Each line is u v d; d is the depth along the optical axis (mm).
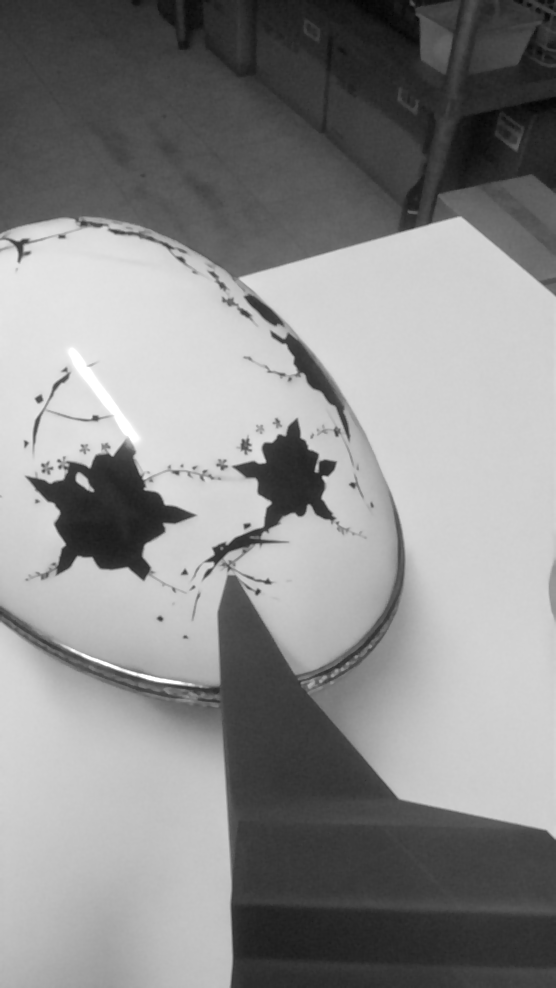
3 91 2175
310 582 142
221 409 138
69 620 145
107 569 136
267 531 137
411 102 1671
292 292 312
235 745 77
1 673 201
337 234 1761
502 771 190
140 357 137
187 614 138
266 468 138
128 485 133
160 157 1960
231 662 94
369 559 152
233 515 135
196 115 2120
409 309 308
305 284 316
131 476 133
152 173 1906
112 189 1850
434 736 195
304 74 2038
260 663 94
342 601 147
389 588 160
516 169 1646
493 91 1380
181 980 158
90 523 134
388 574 159
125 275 146
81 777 184
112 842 175
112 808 180
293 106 2154
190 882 171
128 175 1895
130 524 133
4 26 2486
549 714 200
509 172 1669
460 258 333
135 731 192
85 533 135
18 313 141
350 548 148
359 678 204
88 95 2177
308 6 1642
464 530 237
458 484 249
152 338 139
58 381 135
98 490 133
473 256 335
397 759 190
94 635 144
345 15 1591
